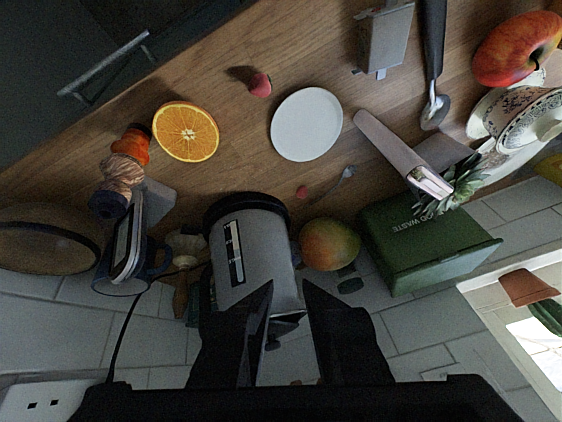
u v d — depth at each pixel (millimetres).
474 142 409
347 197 451
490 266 491
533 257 470
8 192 278
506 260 485
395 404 68
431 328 488
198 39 211
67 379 318
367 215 476
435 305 507
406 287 452
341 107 284
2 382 265
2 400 243
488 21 252
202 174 324
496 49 242
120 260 259
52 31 566
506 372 410
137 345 430
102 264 336
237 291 287
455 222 401
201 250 478
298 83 256
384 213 463
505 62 240
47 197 296
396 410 69
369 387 74
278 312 276
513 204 555
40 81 479
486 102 334
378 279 586
